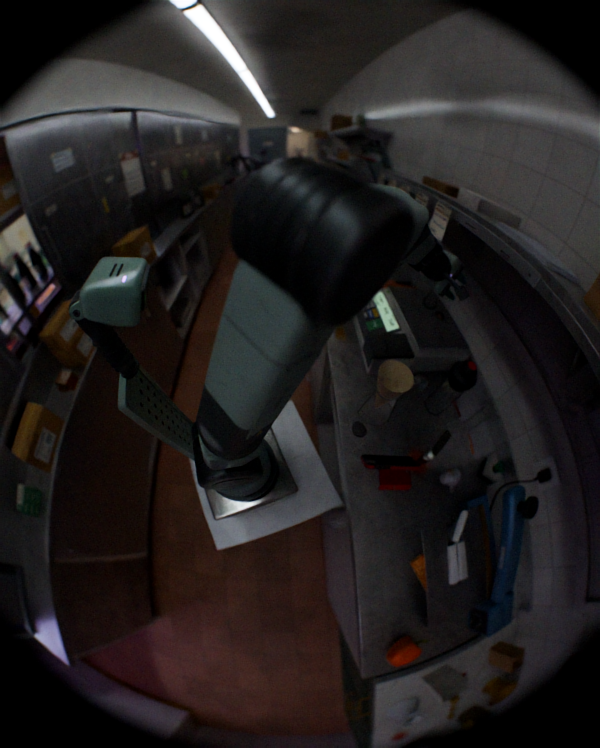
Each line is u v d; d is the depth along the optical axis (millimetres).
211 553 1014
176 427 422
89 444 699
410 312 749
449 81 281
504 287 522
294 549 1075
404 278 1109
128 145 749
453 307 812
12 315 426
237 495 395
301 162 105
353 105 1286
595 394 225
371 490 523
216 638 634
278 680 444
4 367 341
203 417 251
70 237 612
